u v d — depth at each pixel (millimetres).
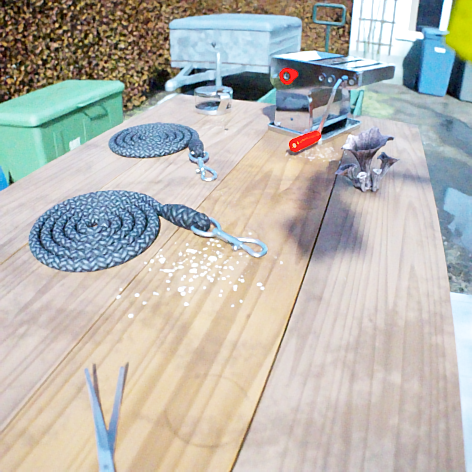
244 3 5560
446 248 1774
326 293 406
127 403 288
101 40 3368
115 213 516
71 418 271
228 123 902
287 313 380
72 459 241
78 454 245
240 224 522
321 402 292
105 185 623
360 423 274
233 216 539
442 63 4498
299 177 651
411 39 4884
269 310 384
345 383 307
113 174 655
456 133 3392
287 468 244
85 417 273
